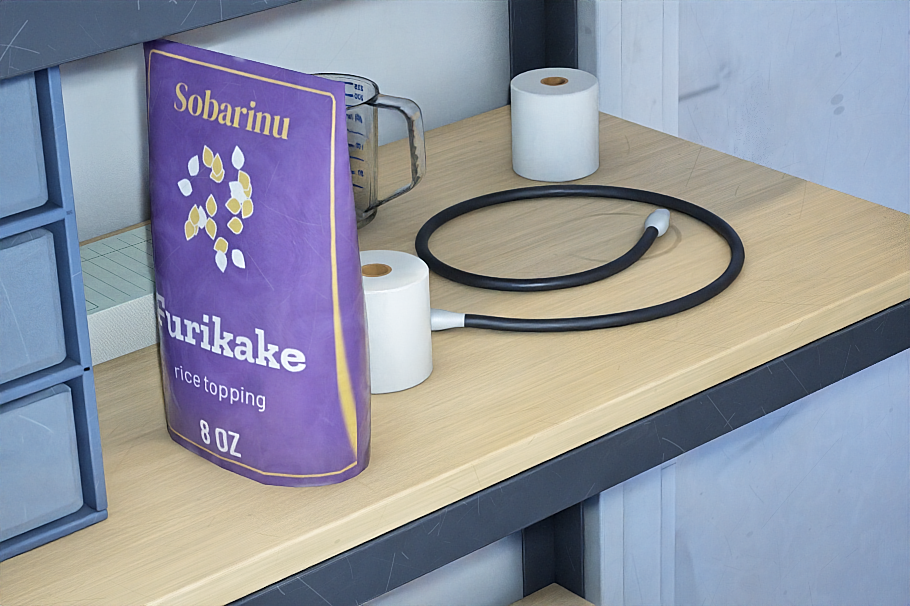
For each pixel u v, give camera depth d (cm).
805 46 190.1
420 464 110.3
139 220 142.2
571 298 127.6
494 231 136.9
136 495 108.4
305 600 105.5
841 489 212.7
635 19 164.4
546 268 131.5
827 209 138.3
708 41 182.0
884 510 218.4
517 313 126.0
